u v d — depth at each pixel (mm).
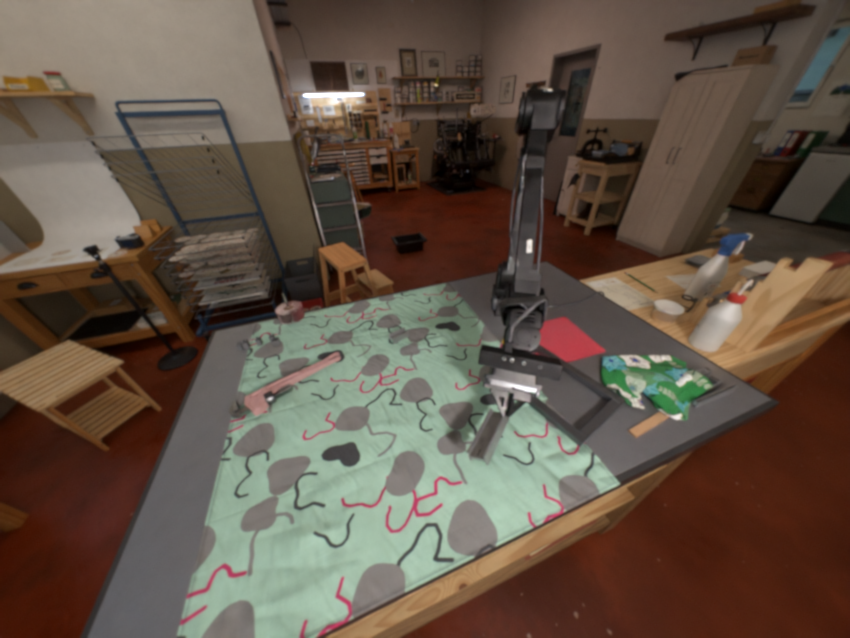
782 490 1273
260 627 370
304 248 2754
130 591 403
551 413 596
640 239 3359
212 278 2173
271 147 2238
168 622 377
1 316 1831
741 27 2414
